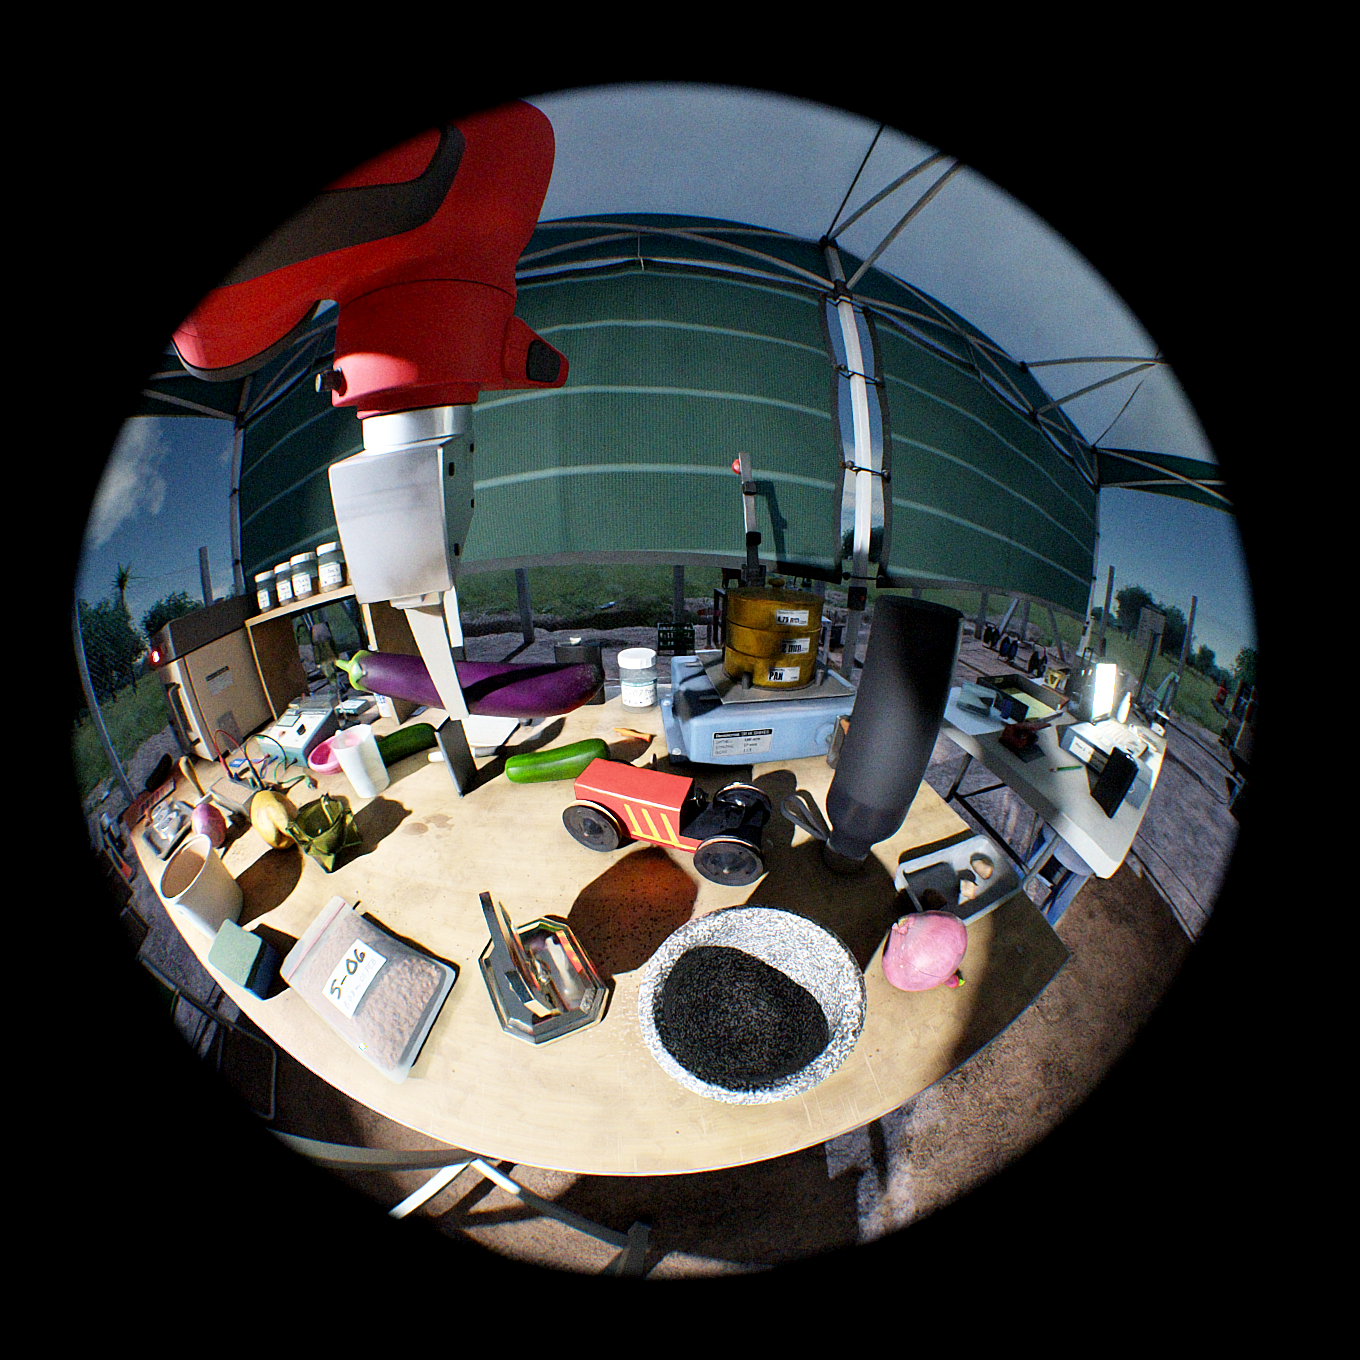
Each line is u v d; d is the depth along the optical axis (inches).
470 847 12.35
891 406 22.79
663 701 25.51
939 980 4.62
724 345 20.51
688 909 10.30
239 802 8.45
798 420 23.81
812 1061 3.18
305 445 17.11
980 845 9.80
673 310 18.42
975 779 53.75
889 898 9.35
